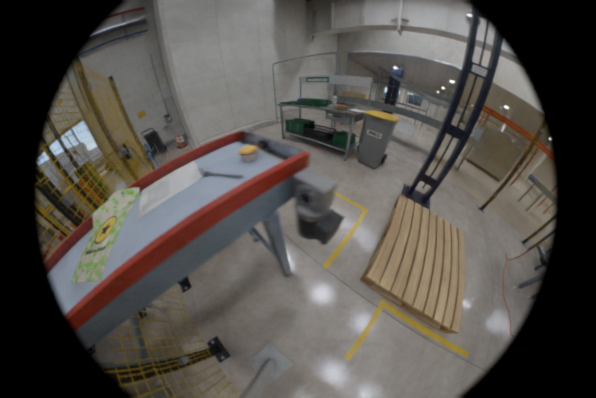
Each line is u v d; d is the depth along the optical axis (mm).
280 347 587
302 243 1193
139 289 154
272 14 1870
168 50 1183
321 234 403
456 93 603
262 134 3461
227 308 764
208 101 2481
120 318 108
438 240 915
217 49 1836
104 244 180
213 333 607
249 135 579
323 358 522
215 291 850
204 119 2657
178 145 3515
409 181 1845
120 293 115
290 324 709
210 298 802
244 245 1177
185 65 1625
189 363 267
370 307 746
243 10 1450
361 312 730
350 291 859
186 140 4022
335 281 929
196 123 2562
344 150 2158
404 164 2258
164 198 332
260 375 320
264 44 2416
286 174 373
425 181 1329
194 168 456
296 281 946
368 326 646
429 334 466
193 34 1280
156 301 670
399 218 1159
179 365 219
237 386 348
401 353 439
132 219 263
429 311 521
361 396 276
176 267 224
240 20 1615
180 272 238
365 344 554
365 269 975
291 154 442
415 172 2054
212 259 1054
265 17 1853
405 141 3367
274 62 2961
